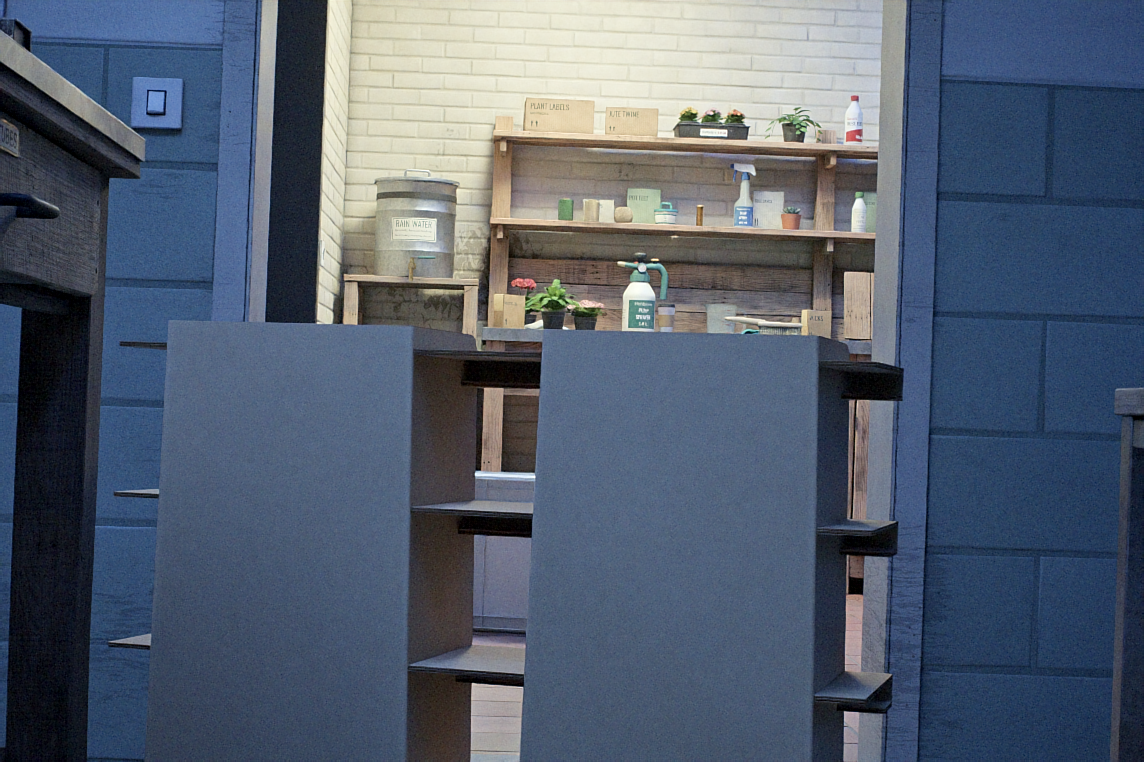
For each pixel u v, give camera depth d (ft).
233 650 8.472
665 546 7.959
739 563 7.874
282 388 8.437
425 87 25.443
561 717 8.062
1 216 5.572
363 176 25.396
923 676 11.072
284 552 8.417
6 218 5.628
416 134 25.441
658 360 7.985
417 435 8.342
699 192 25.569
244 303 10.928
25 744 6.971
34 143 5.923
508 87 25.484
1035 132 11.133
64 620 6.982
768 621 7.836
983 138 11.121
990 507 11.096
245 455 8.478
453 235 24.692
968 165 11.116
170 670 8.553
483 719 12.960
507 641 17.410
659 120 25.553
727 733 7.871
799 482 7.815
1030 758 11.088
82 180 6.621
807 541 7.800
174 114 10.906
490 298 25.160
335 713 8.336
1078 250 11.134
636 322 24.189
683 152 25.555
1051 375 11.117
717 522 7.902
